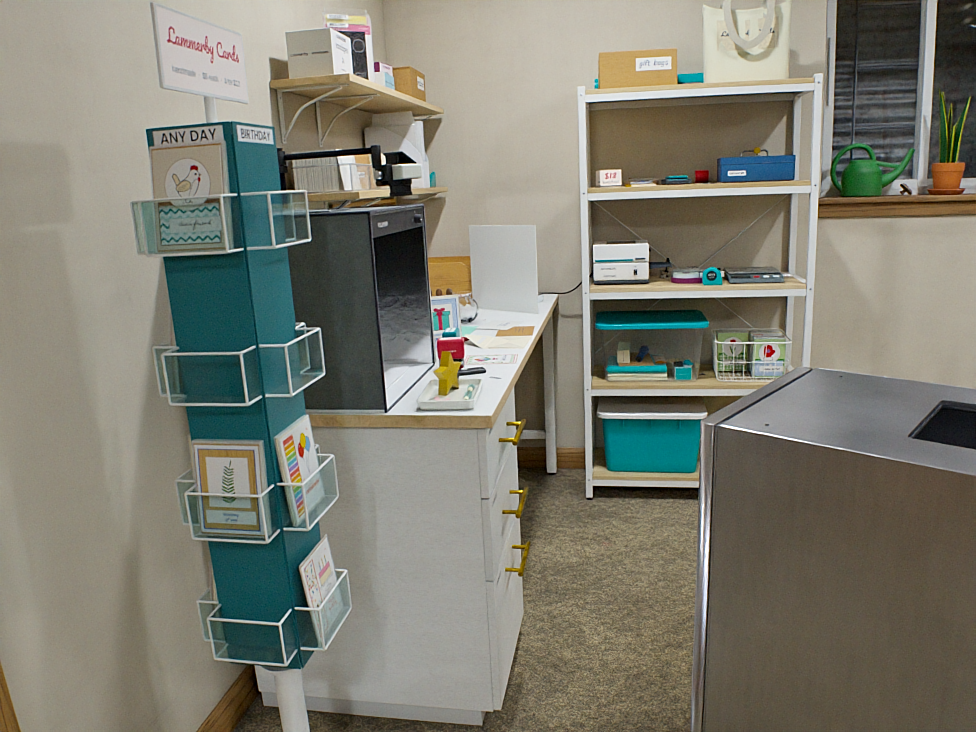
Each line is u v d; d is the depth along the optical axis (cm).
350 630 164.3
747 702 115.9
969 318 274.0
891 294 276.8
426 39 282.3
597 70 274.9
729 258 284.0
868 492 95.9
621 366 274.2
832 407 114.7
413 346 185.7
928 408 111.6
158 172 101.8
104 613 127.3
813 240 245.8
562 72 277.1
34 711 110.3
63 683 116.8
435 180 291.1
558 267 296.1
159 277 144.5
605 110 278.0
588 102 270.5
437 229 300.5
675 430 273.4
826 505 100.3
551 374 297.9
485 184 292.7
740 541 110.9
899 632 96.6
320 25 222.5
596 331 300.0
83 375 123.3
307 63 188.9
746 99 266.0
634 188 251.8
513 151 287.6
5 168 106.3
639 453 279.0
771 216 277.4
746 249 282.0
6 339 106.9
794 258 276.1
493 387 163.7
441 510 152.8
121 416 133.0
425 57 284.1
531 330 223.9
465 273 270.9
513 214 293.8
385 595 160.4
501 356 191.1
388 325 185.4
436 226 300.2
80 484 122.2
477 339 209.7
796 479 102.6
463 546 154.0
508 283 257.2
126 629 133.1
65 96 118.2
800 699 109.2
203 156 100.4
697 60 268.0
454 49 281.6
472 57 281.2
